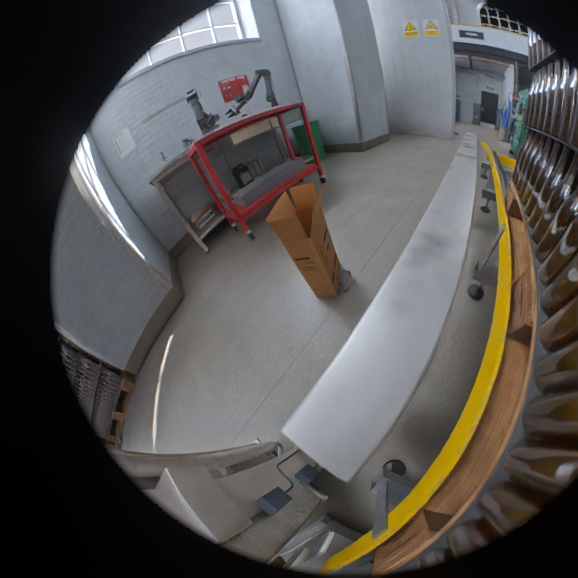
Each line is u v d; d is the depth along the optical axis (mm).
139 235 725
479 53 1542
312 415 162
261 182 1150
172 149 889
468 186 409
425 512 88
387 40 1283
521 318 231
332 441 139
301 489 242
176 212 892
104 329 331
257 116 771
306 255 570
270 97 851
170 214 1201
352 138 2102
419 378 172
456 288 233
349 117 1830
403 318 222
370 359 197
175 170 1014
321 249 605
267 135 1782
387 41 1304
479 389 209
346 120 1889
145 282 662
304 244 529
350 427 149
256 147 1757
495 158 1015
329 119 1978
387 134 2500
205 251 1253
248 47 667
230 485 99
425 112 2382
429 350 189
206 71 582
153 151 706
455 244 283
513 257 382
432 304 225
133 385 483
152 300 731
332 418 158
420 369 178
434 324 208
